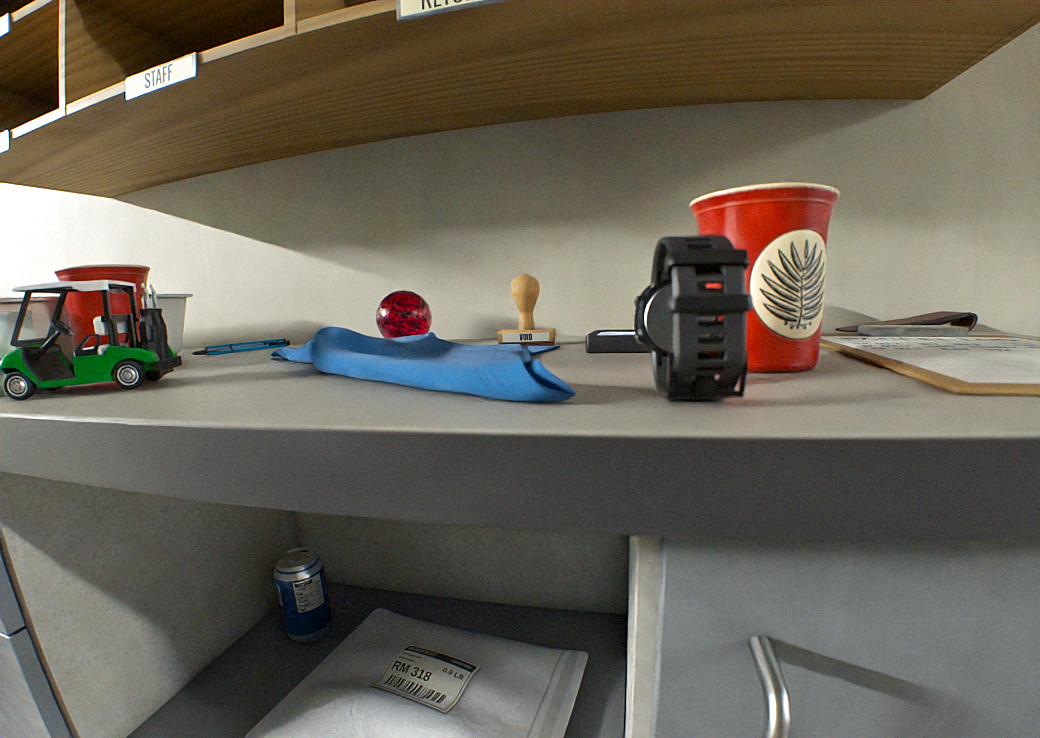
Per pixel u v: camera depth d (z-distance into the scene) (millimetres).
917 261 510
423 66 420
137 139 508
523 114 552
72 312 401
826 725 195
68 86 408
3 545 345
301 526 748
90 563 420
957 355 289
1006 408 165
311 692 478
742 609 193
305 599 591
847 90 468
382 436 180
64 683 377
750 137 526
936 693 181
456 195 612
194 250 714
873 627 183
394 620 607
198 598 551
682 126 540
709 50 400
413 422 189
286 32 346
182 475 207
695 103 524
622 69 441
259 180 668
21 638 352
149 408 238
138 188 705
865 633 184
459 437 173
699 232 292
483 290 627
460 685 476
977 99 459
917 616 178
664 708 210
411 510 183
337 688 474
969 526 140
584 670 550
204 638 554
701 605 197
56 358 318
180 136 521
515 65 428
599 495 166
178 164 620
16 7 533
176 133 510
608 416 186
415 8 320
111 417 218
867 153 501
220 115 479
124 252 748
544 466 168
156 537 499
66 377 308
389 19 339
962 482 139
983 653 174
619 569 644
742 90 485
